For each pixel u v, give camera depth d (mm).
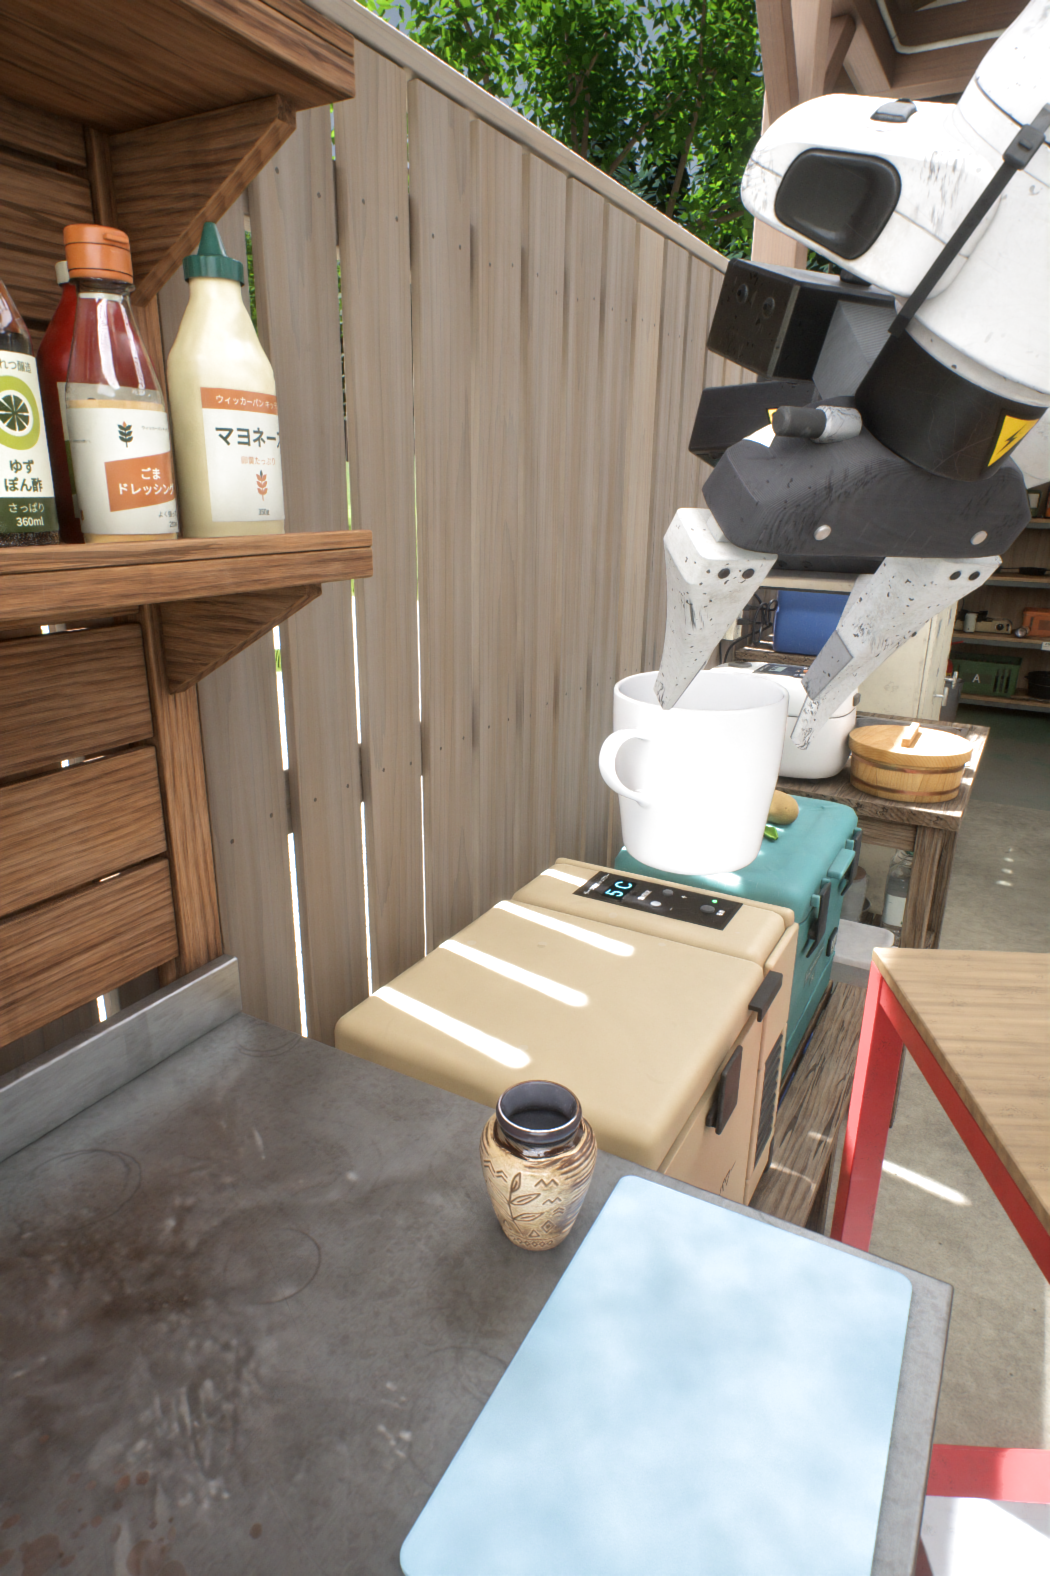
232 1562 440
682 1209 656
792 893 1377
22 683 673
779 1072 1268
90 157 651
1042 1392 1440
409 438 1092
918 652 2566
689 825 441
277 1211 653
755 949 1103
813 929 1447
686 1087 852
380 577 1088
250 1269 605
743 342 337
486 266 1170
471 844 1380
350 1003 1177
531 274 1264
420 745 1219
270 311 877
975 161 227
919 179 236
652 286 1609
